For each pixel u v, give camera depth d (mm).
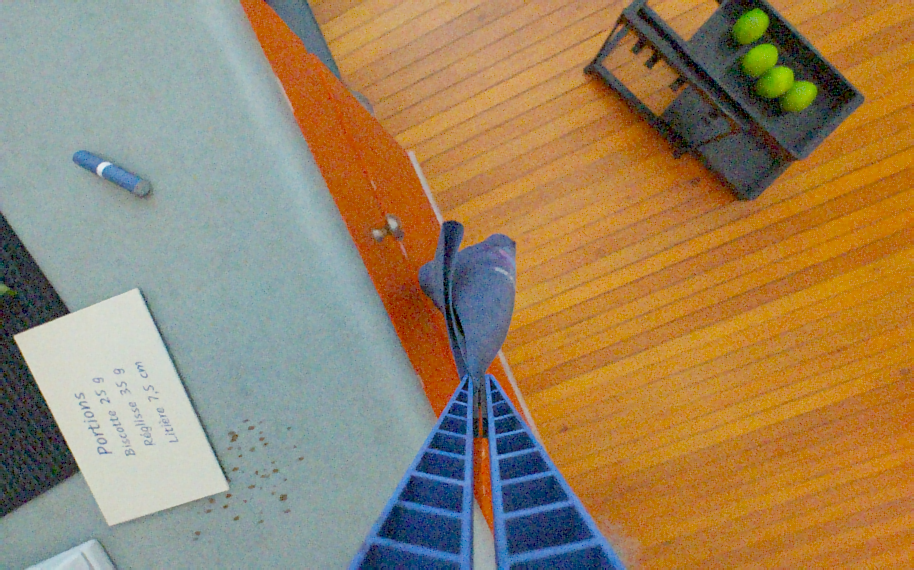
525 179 1021
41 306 243
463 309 218
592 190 1012
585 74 972
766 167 950
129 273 239
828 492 1077
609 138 991
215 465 248
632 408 1086
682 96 942
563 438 1114
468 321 195
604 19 954
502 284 303
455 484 82
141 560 268
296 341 236
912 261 978
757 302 1020
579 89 981
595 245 1032
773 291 1013
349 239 244
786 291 1011
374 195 430
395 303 317
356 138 441
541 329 1074
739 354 1043
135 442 250
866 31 915
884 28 911
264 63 231
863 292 997
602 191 1011
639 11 914
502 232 1045
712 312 1033
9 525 272
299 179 225
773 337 1030
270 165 221
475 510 259
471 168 1028
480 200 1038
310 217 225
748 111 704
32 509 269
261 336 238
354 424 241
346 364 236
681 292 1032
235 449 250
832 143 954
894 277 986
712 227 1003
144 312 236
